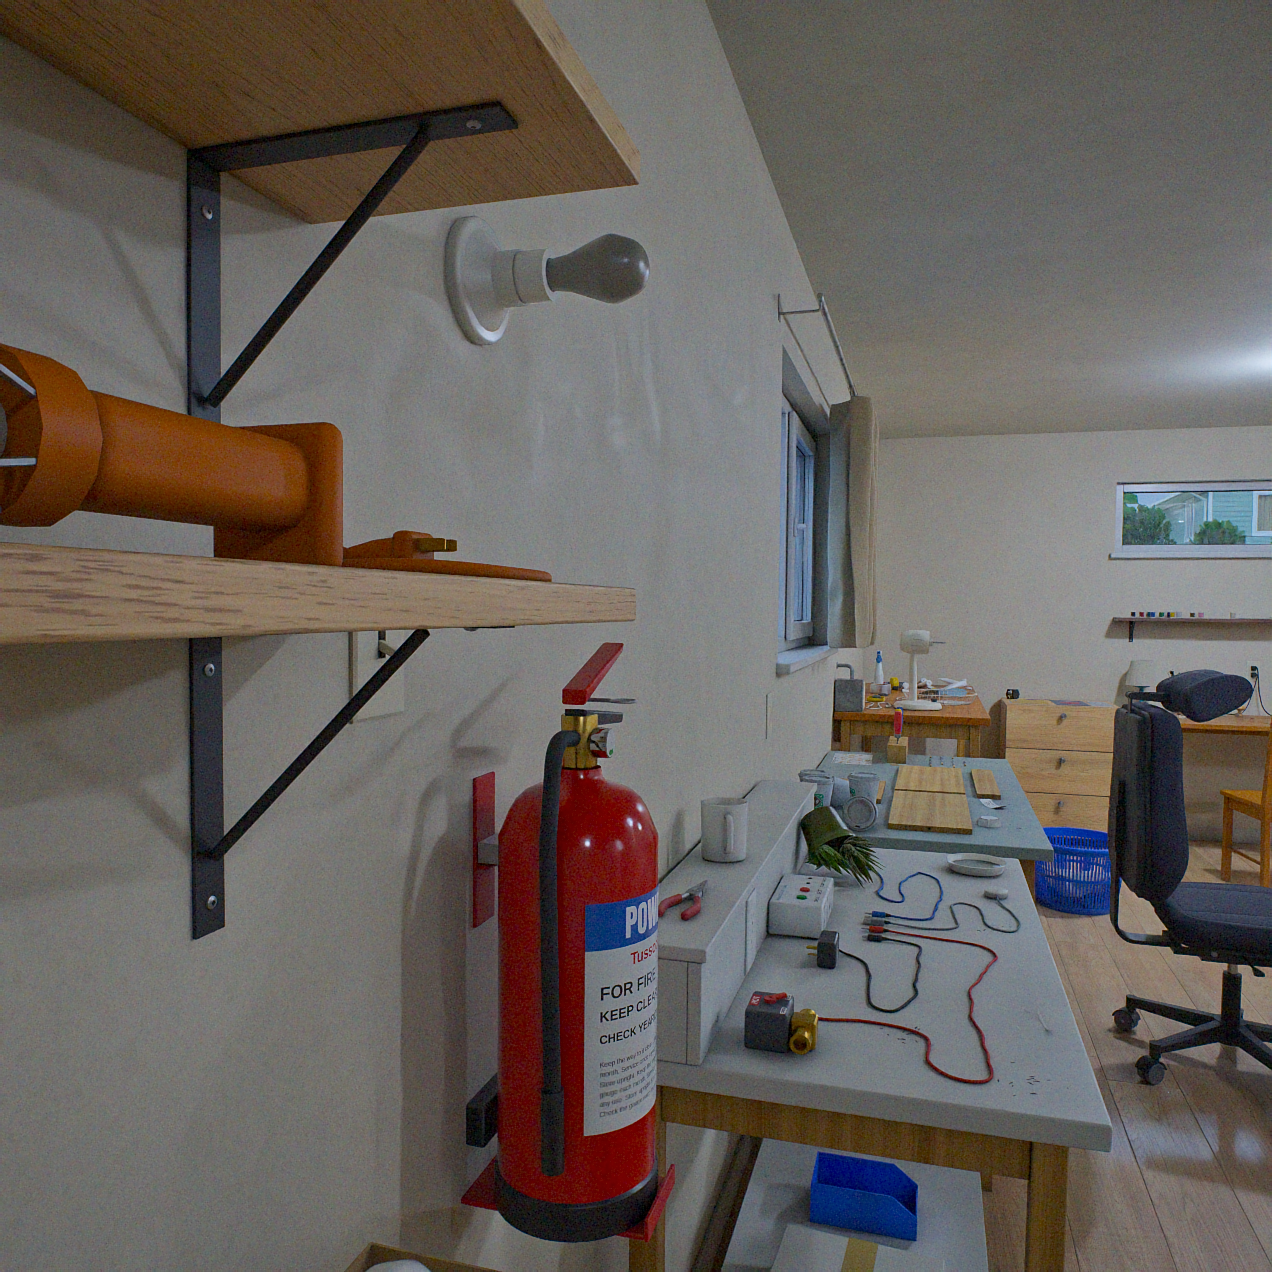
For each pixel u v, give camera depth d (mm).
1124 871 2804
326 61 441
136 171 496
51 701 455
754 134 2156
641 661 1393
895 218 2618
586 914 806
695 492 1688
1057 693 5787
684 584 1627
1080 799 5346
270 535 390
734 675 2062
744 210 2062
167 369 520
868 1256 1546
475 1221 906
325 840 668
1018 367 4207
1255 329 3586
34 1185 450
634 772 1372
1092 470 5688
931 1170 1924
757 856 1629
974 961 1553
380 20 410
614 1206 823
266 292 596
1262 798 4392
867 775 2729
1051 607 5780
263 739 603
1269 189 2396
